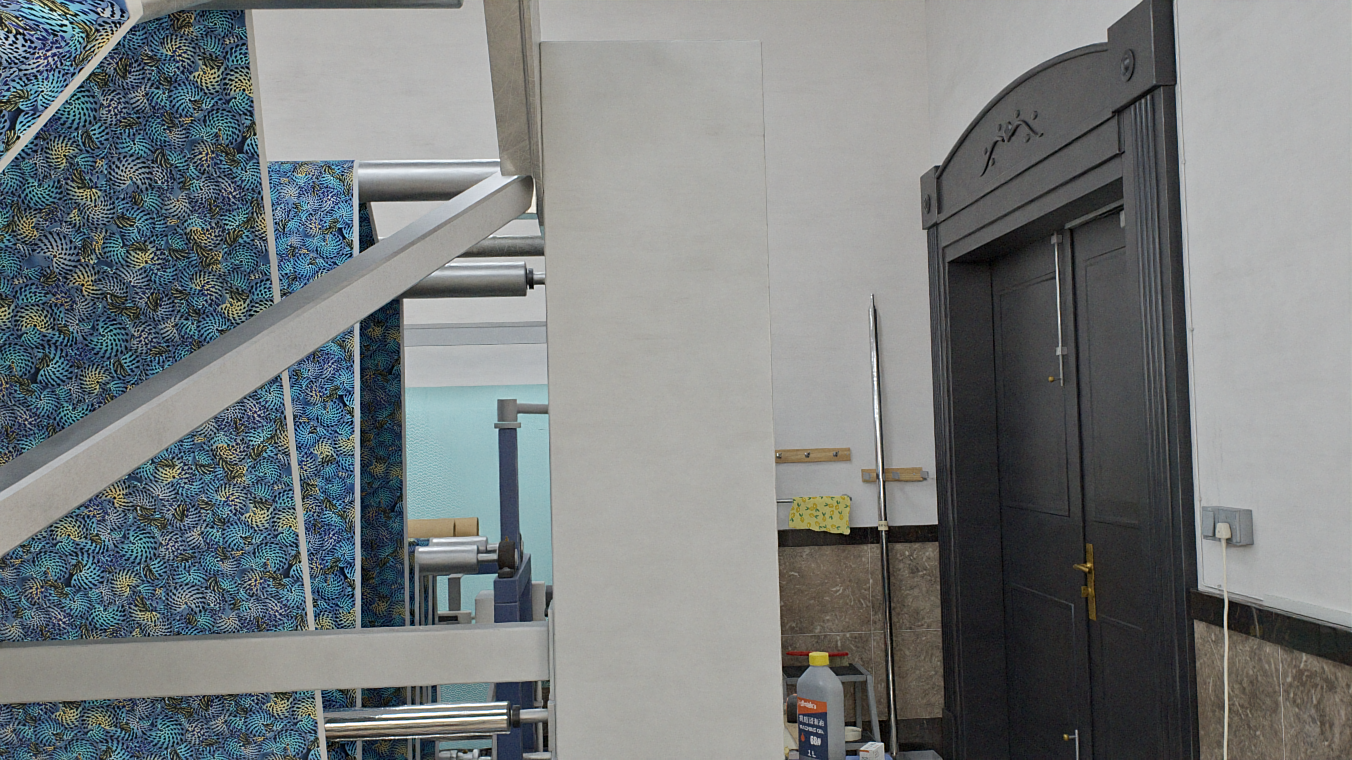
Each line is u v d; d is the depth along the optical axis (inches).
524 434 200.44
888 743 219.97
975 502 212.21
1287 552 112.66
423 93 220.08
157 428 41.05
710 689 58.23
